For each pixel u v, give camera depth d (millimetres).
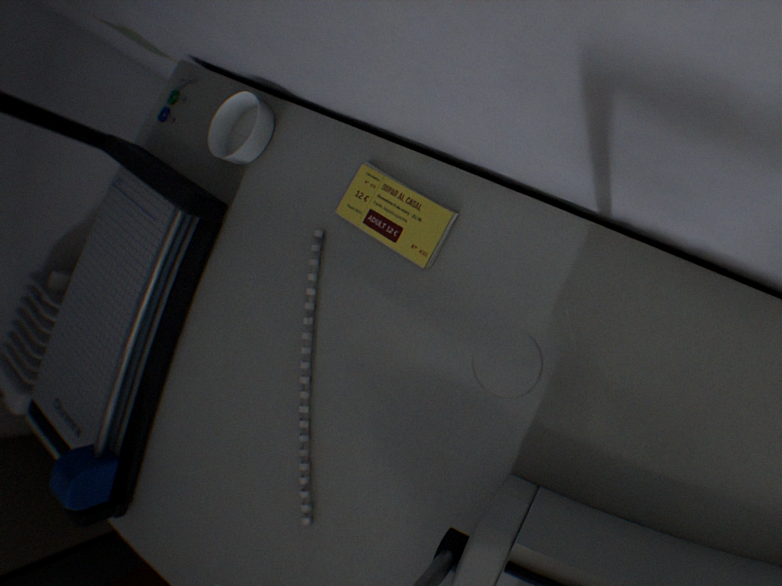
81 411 292
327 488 304
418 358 329
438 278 343
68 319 315
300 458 309
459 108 240
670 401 320
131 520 286
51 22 568
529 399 322
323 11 170
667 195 244
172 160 376
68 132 581
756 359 326
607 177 258
